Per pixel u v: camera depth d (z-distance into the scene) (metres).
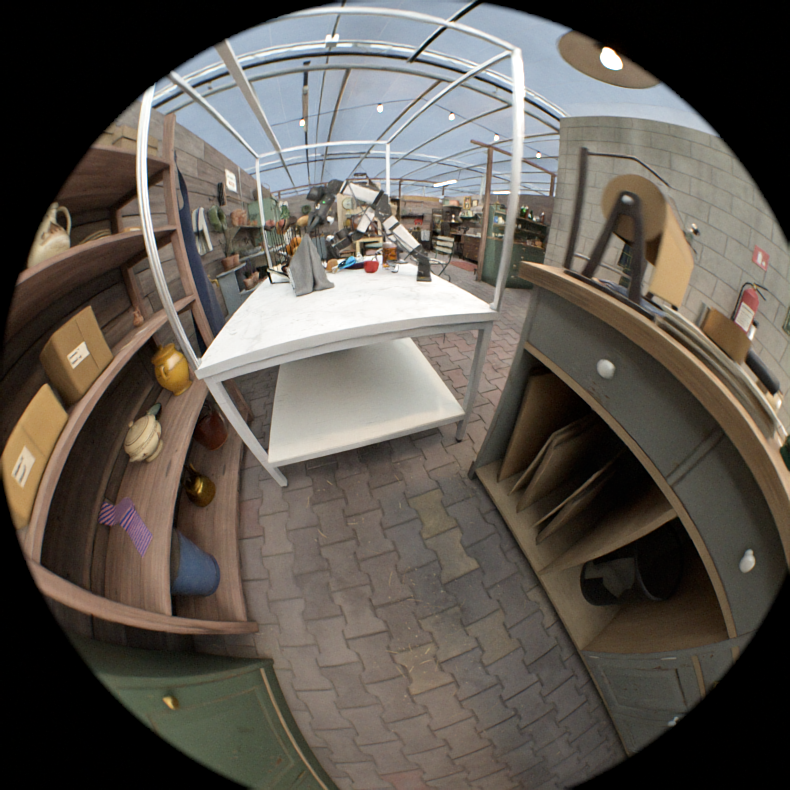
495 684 0.388
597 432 0.699
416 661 0.488
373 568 0.755
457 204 5.171
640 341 0.229
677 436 0.207
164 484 0.438
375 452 1.153
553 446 0.584
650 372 0.245
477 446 1.183
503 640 0.522
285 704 0.265
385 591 0.690
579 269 1.755
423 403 1.080
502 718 0.254
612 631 0.336
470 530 0.869
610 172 0.805
